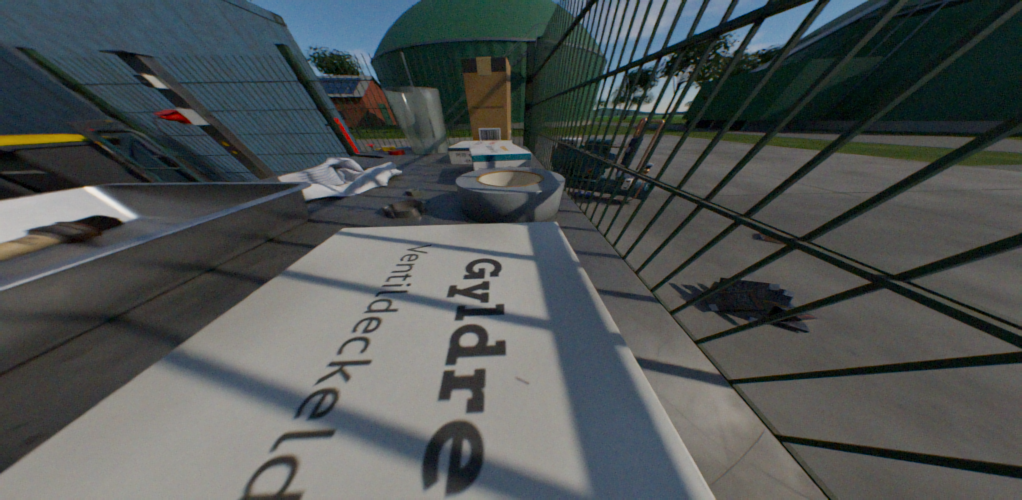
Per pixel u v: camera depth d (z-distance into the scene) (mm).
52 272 89
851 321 883
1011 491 484
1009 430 576
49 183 1422
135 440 51
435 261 114
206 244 143
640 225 1681
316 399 58
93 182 1482
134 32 1644
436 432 52
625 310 115
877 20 120
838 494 484
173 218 230
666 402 78
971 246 1354
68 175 1398
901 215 1771
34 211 182
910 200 2065
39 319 93
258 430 53
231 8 2252
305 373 64
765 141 175
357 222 218
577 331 76
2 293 84
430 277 103
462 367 65
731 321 892
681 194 253
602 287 130
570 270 106
